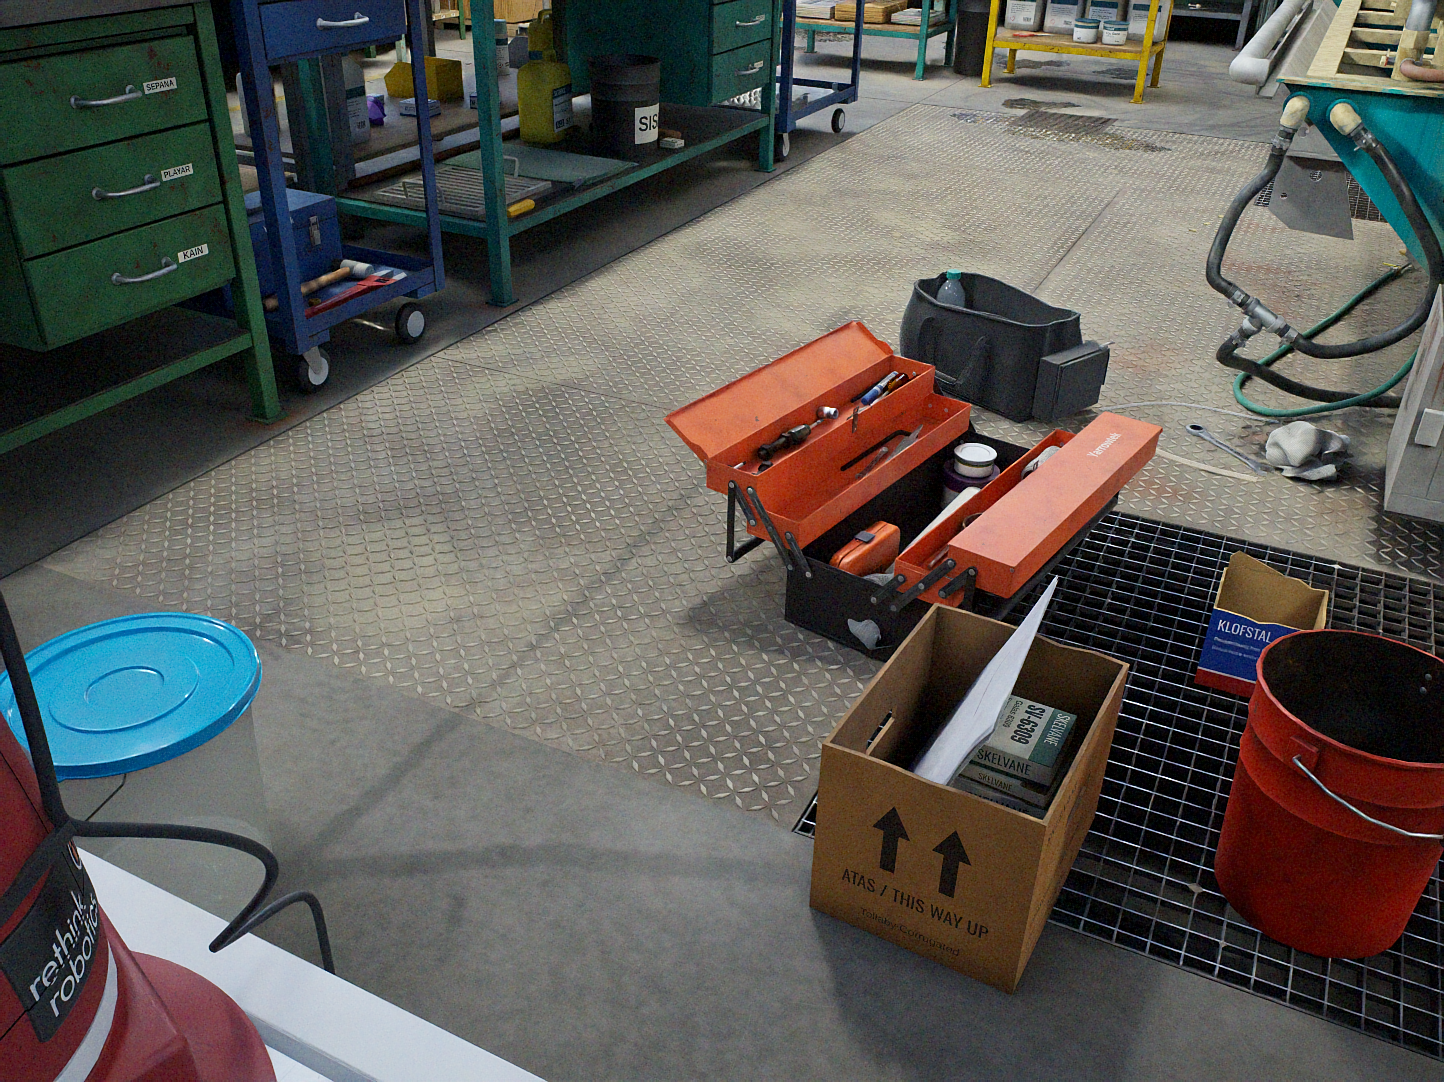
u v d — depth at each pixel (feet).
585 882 4.891
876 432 7.323
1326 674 4.891
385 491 7.678
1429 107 7.619
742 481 6.320
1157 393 9.331
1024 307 9.275
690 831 5.152
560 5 14.336
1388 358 10.076
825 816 4.554
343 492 7.667
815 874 4.715
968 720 4.668
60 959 1.112
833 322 10.498
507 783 5.382
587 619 6.513
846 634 6.305
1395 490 7.099
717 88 13.288
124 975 1.310
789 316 10.603
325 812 5.199
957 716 4.917
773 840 5.118
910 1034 4.311
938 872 4.388
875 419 7.137
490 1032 4.277
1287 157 8.659
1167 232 13.099
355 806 5.235
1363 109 7.777
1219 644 5.989
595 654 6.242
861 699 4.624
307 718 5.736
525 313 10.514
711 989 4.457
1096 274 11.814
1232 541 7.431
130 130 7.011
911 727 5.361
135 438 8.238
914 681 5.199
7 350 7.764
